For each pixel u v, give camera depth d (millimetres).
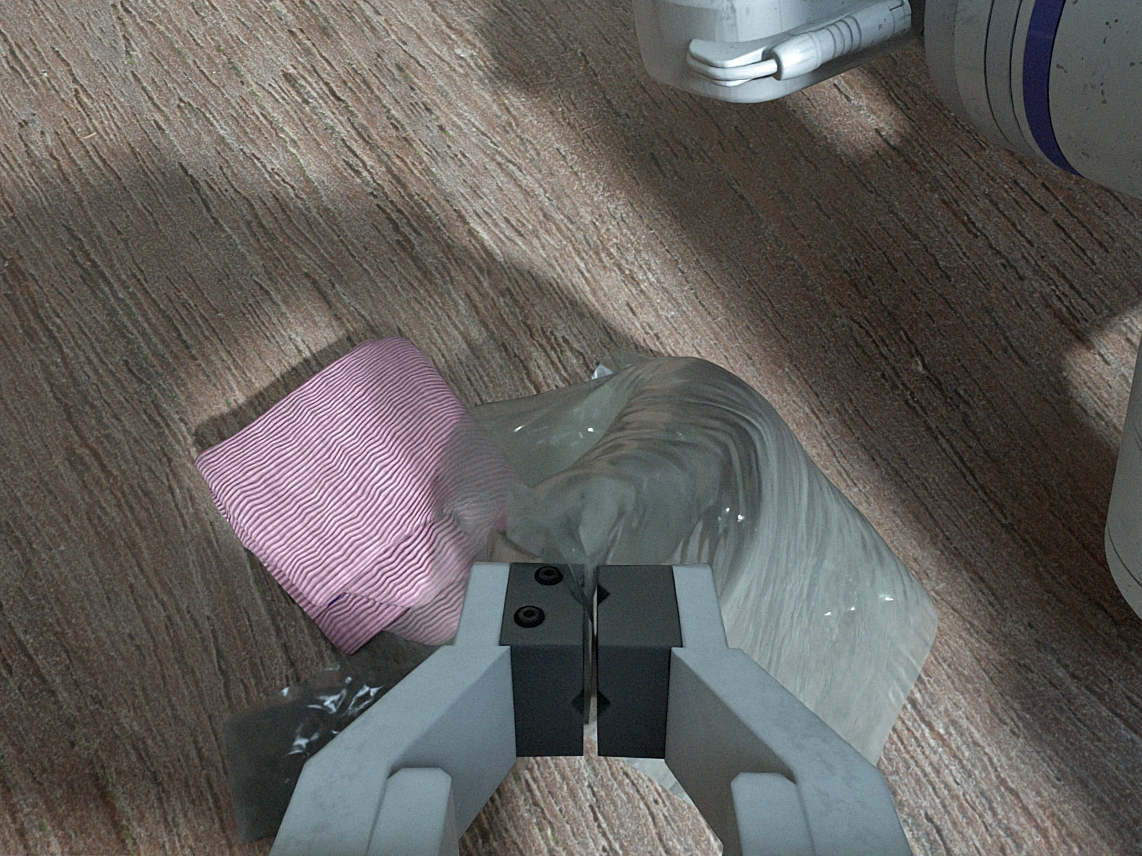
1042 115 209
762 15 246
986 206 413
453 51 458
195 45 463
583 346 389
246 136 439
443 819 68
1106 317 389
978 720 326
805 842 66
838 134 431
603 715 93
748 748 78
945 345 385
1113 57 182
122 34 467
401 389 344
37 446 377
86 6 475
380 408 344
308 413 351
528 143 433
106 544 359
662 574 99
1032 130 217
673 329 392
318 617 331
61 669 340
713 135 433
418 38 461
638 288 400
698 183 422
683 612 93
